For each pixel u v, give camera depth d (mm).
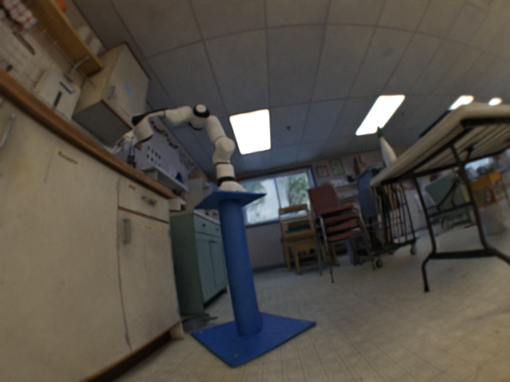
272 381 467
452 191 643
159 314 770
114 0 924
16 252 243
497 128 527
